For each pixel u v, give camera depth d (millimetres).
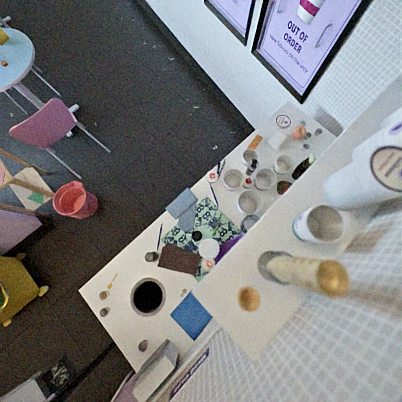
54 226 1863
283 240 543
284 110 1188
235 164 1088
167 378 730
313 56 1133
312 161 899
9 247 1649
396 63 831
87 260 1802
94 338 1628
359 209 567
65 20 2670
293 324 462
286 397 330
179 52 2497
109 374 1559
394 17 761
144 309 923
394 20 766
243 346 472
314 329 398
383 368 254
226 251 931
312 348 366
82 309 1689
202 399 515
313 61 1147
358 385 262
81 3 2764
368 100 992
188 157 2095
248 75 1646
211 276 517
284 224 555
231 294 504
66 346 1613
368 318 325
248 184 1004
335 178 527
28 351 1604
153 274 929
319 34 1048
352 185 466
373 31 838
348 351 308
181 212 1001
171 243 968
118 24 2652
